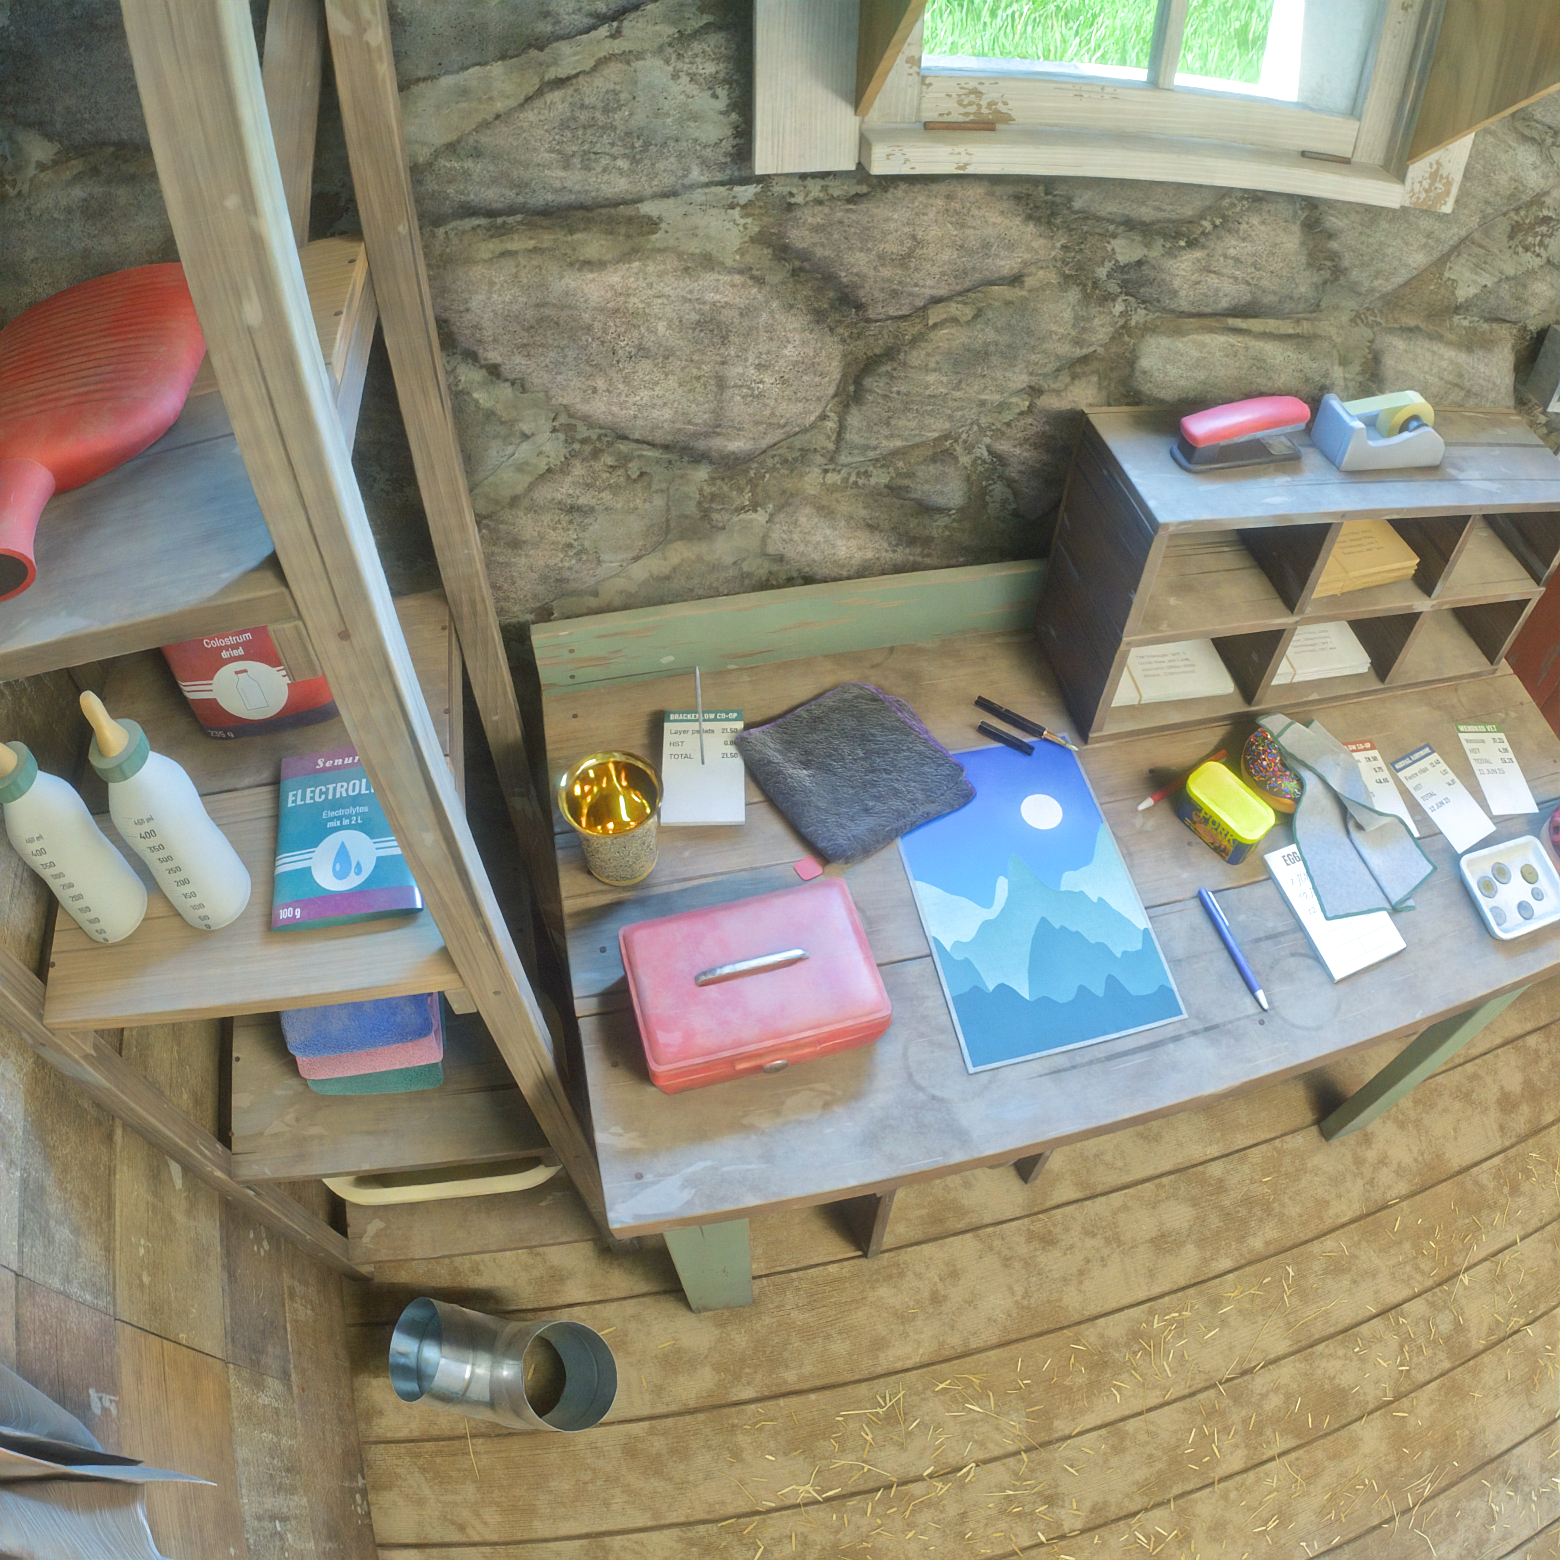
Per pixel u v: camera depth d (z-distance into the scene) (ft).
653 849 3.208
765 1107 2.868
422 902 2.600
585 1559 3.911
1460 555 3.274
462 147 2.367
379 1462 4.122
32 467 1.588
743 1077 2.921
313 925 2.554
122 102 1.935
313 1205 4.578
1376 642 3.804
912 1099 2.887
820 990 2.832
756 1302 4.760
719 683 3.800
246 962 2.502
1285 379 3.446
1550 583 3.997
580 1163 3.707
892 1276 4.848
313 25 1.872
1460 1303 4.536
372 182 2.166
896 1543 4.002
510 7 2.076
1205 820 3.360
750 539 3.652
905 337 3.130
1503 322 3.419
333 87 2.153
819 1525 4.062
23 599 1.535
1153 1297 4.766
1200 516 2.909
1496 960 3.117
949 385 3.248
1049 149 2.521
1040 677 3.849
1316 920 3.201
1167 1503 4.058
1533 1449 3.920
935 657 3.896
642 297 2.793
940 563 3.853
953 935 3.199
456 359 2.887
